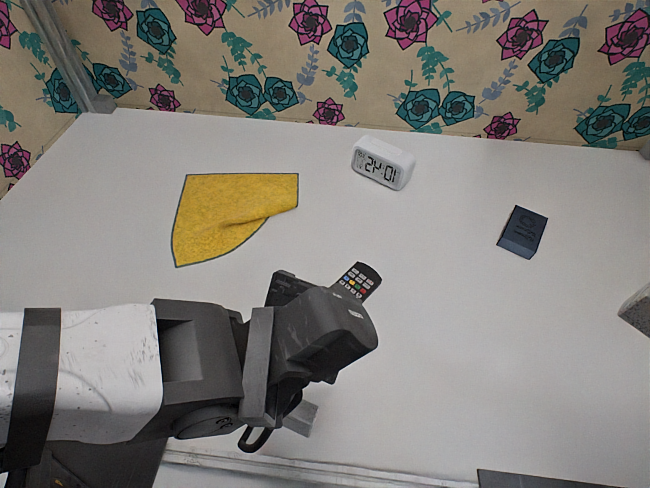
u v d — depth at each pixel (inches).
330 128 35.62
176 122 35.64
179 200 28.81
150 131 34.61
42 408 5.93
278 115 35.77
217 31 30.01
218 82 33.66
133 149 32.83
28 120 30.29
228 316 10.02
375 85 32.21
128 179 30.31
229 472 17.47
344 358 9.69
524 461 18.05
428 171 31.88
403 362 21.06
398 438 18.56
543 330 22.55
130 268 24.72
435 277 24.85
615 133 33.31
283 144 33.82
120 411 6.70
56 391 6.13
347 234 27.09
